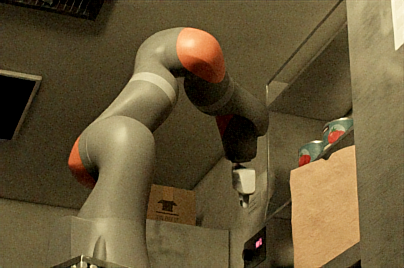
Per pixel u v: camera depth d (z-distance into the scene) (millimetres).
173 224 4375
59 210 5353
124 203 2293
